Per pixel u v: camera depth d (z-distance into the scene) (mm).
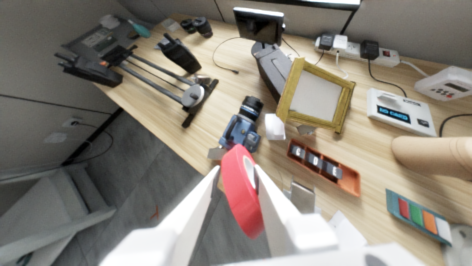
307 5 435
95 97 1255
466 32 320
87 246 874
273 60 335
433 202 239
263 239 779
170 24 785
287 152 297
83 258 844
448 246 205
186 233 51
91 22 1105
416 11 329
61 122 1108
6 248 586
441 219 215
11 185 974
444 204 235
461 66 387
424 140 226
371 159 287
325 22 465
